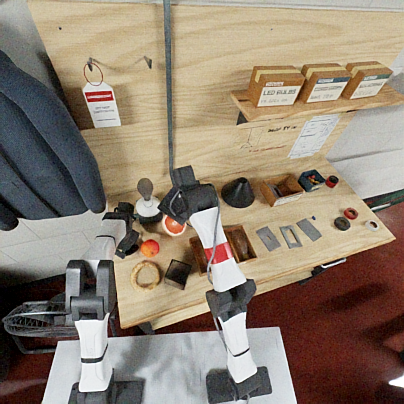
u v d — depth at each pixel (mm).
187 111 853
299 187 1156
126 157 937
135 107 777
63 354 699
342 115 1149
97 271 492
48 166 723
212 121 927
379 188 2250
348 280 1908
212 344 753
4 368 1320
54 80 657
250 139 1082
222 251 493
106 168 951
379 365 1565
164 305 827
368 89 875
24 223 1090
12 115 568
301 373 1493
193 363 718
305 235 1065
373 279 1936
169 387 678
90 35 585
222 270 485
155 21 604
